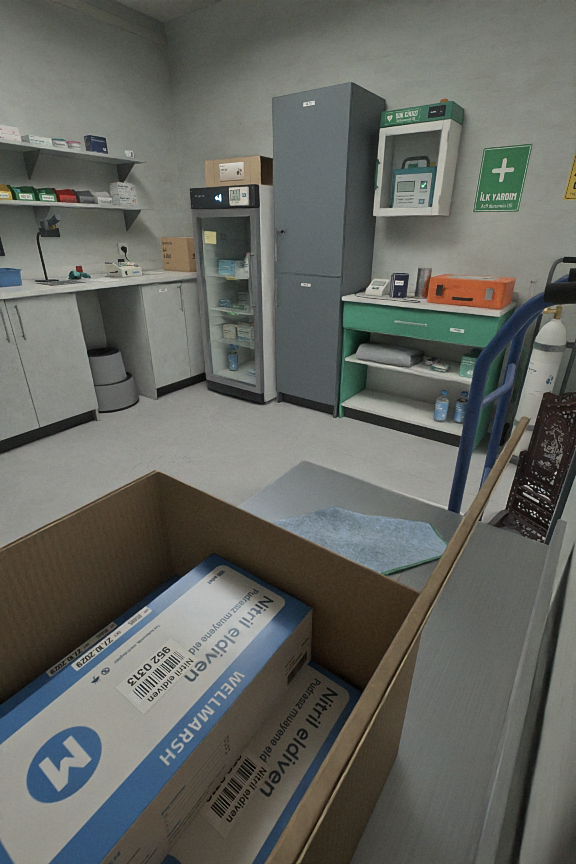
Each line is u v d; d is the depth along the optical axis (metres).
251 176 2.672
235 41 2.902
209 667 0.317
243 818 0.290
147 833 0.247
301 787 0.306
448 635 0.505
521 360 2.566
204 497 0.421
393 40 2.373
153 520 0.468
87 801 0.243
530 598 0.556
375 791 0.335
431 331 2.408
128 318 3.157
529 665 0.417
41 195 2.599
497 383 2.651
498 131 2.244
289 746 0.331
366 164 2.495
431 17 2.239
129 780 0.252
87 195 2.888
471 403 0.758
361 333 2.939
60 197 2.689
